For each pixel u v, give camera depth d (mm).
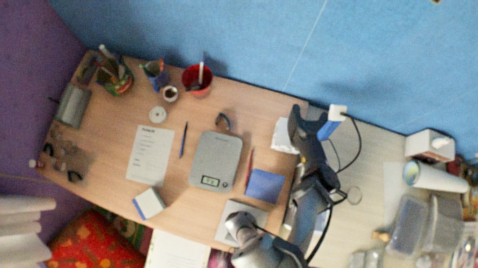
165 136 803
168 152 789
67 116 737
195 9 559
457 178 783
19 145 649
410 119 769
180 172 774
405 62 510
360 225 782
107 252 998
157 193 737
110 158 768
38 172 725
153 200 693
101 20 679
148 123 813
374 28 450
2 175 543
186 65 883
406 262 744
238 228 573
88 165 754
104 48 793
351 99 785
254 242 292
